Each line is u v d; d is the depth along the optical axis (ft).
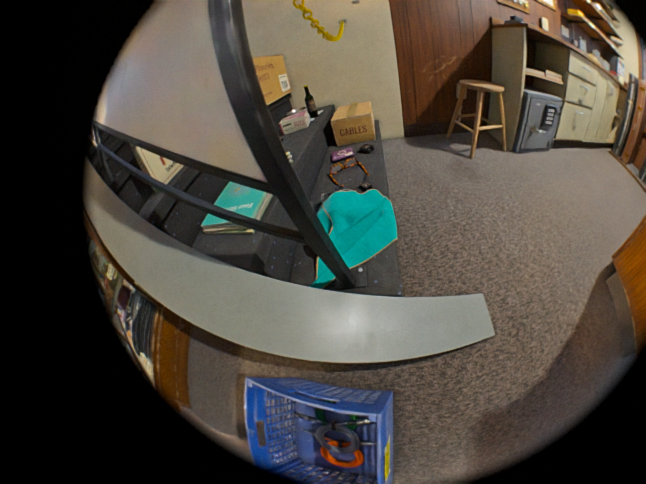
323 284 1.381
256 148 0.523
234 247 1.057
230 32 0.246
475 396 0.815
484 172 3.135
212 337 1.235
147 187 0.903
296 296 0.989
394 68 3.374
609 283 0.955
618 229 1.432
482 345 1.218
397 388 1.039
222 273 0.819
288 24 2.364
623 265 0.755
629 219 1.392
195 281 0.659
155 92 0.243
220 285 0.760
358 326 1.011
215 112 0.426
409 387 1.035
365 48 3.026
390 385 1.070
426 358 1.246
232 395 0.653
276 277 1.282
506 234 2.117
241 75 0.352
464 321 1.306
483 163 3.347
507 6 2.021
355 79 3.484
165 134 0.393
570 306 1.126
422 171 3.364
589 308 0.954
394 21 2.632
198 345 1.041
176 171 1.096
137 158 0.585
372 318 1.091
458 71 3.410
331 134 3.690
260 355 1.231
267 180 0.616
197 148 0.493
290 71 3.136
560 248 1.725
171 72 0.239
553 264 1.607
